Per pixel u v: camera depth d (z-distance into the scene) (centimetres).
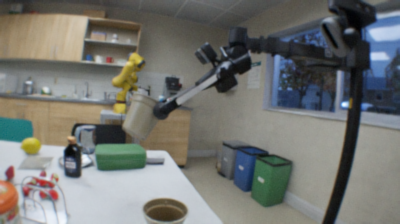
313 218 150.4
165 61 306.0
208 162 316.1
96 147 71.0
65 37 217.7
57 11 232.3
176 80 284.9
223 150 264.5
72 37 221.4
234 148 243.2
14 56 190.8
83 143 78.5
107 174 63.6
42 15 199.7
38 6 218.0
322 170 153.2
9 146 66.3
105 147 72.0
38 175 50.3
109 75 275.5
